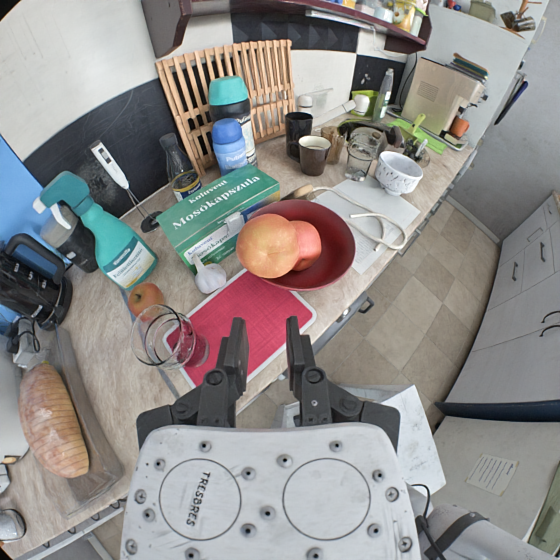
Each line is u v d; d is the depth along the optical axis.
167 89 0.298
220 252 0.382
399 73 0.757
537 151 0.793
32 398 0.167
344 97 0.710
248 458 0.054
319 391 0.087
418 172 0.445
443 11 0.320
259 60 0.382
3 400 0.149
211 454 0.054
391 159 0.479
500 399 0.572
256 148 0.597
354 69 0.598
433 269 1.478
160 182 0.496
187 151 0.448
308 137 0.474
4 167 0.136
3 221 0.184
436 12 0.346
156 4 0.111
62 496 0.142
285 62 0.413
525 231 1.152
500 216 1.455
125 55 0.189
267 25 0.305
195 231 0.303
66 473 0.145
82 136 0.249
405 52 0.508
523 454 0.317
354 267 0.398
